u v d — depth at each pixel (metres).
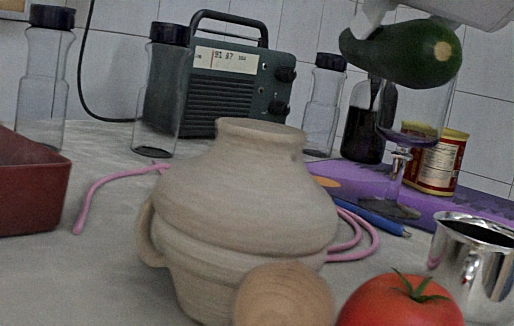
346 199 0.500
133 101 0.910
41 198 0.325
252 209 0.211
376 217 0.431
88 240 0.335
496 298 0.252
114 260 0.310
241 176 0.224
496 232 0.291
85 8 0.801
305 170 0.235
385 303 0.176
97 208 0.400
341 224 0.428
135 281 0.285
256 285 0.143
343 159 0.723
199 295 0.236
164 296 0.271
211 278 0.222
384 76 0.349
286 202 0.213
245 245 0.209
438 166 0.554
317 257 0.221
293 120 1.268
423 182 0.569
